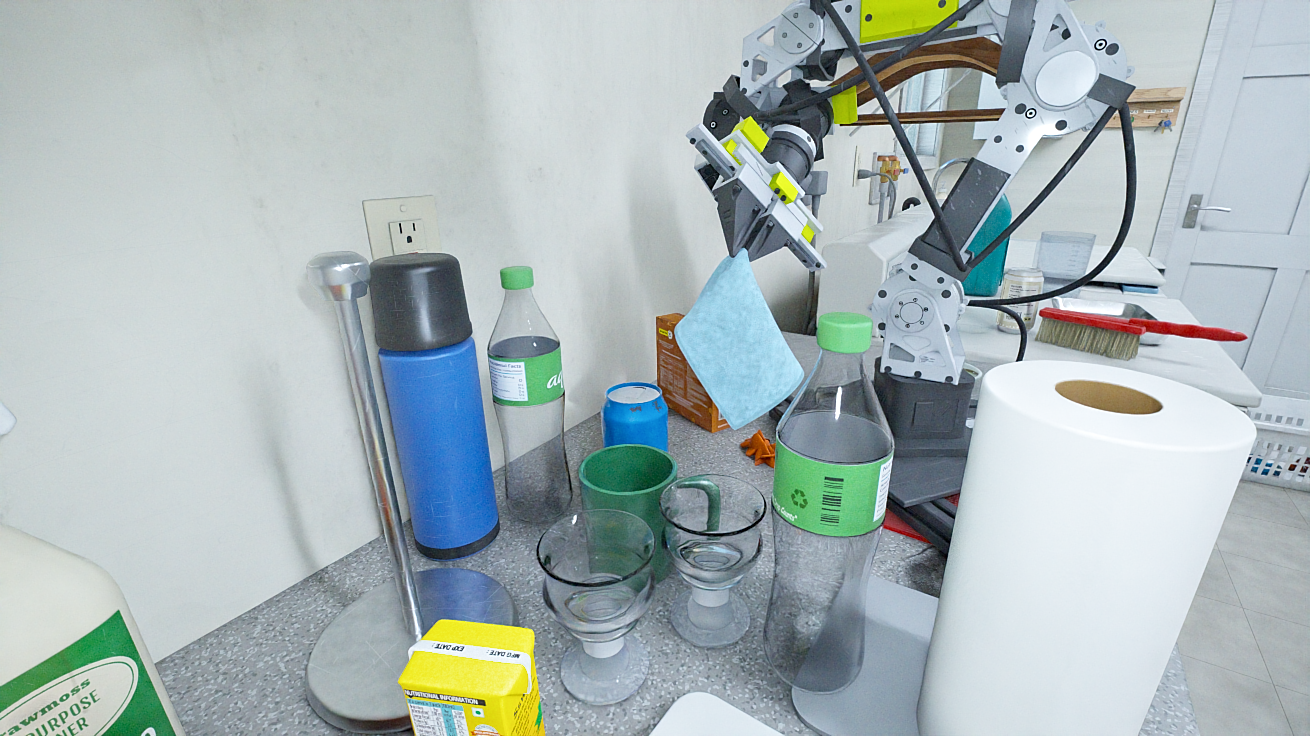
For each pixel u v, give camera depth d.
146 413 0.376
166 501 0.394
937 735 0.314
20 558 0.249
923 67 1.105
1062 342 1.013
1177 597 0.231
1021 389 0.261
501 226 0.601
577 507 0.579
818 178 1.140
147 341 0.370
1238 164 2.370
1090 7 2.397
